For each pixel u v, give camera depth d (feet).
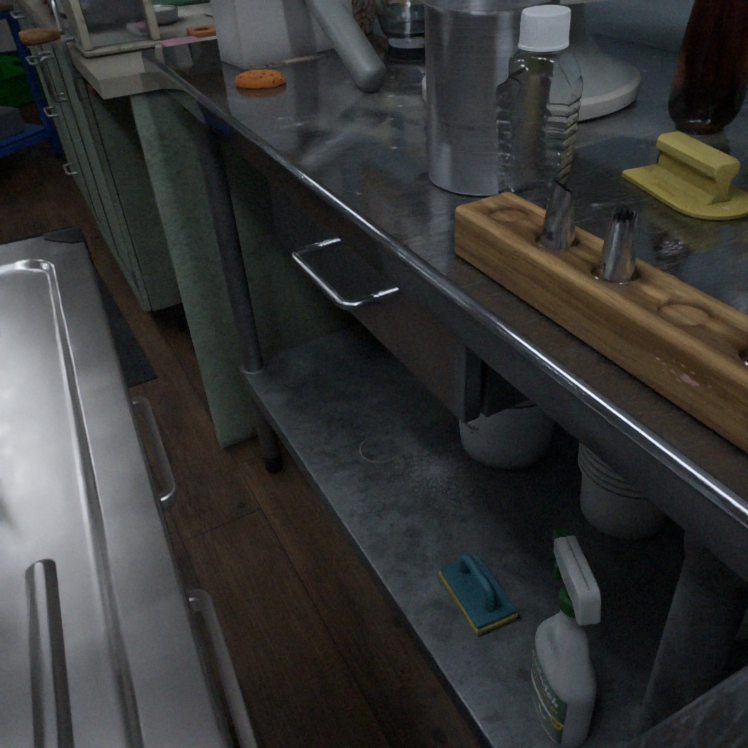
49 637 1.190
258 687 4.149
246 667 4.253
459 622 3.294
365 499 3.939
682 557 3.519
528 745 2.844
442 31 1.886
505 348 1.544
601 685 3.023
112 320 7.500
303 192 2.347
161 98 4.247
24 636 1.206
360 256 2.095
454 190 2.115
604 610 3.305
